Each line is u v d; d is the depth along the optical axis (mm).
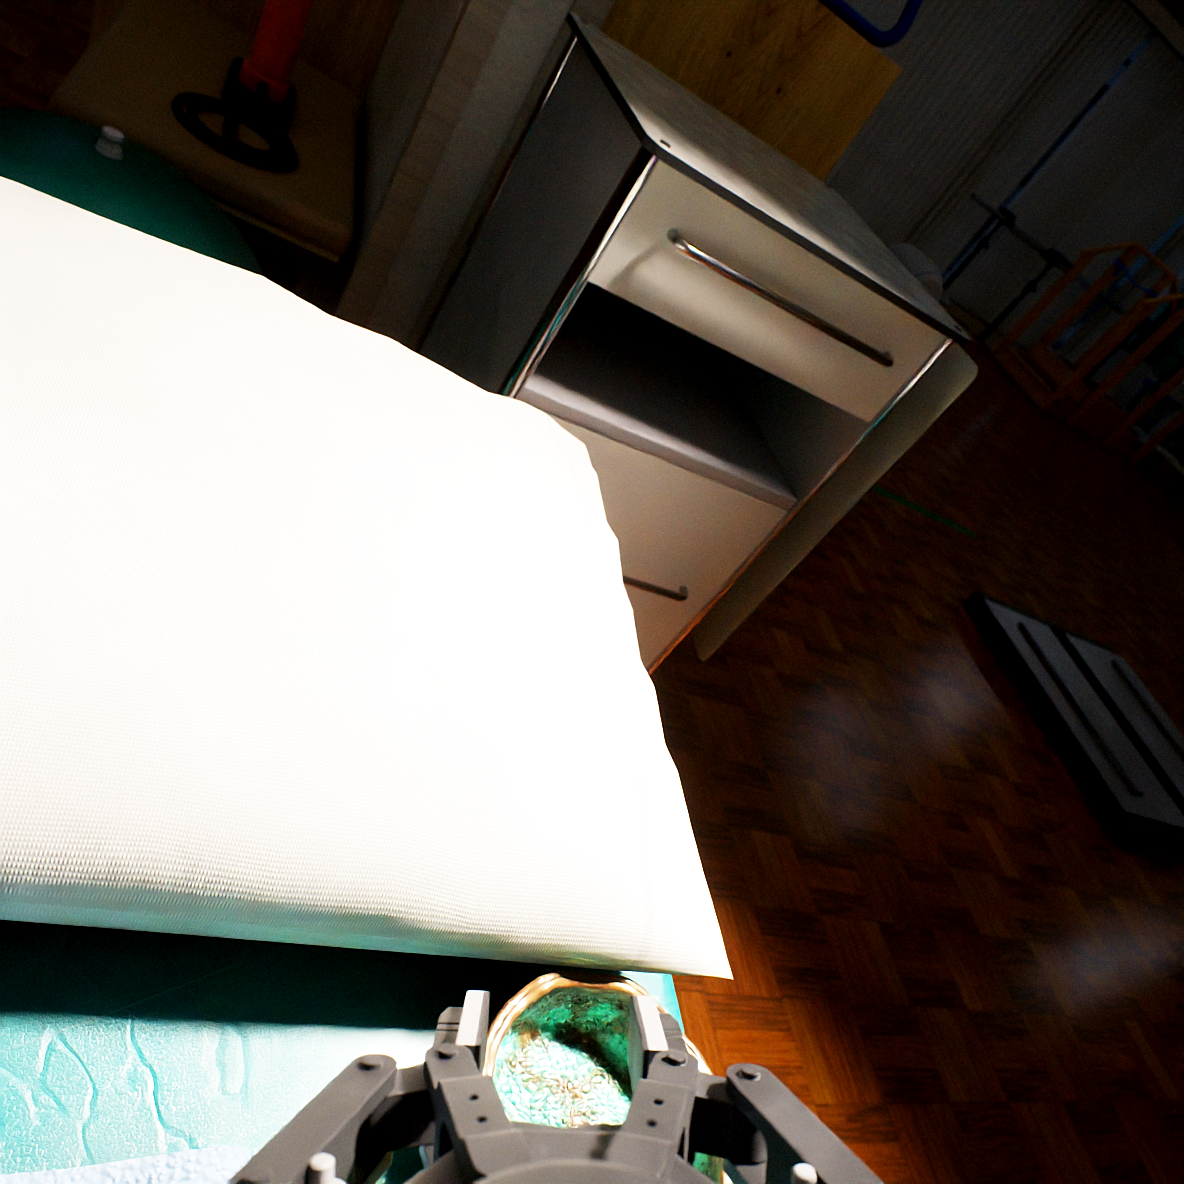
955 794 2101
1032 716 2670
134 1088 330
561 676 451
